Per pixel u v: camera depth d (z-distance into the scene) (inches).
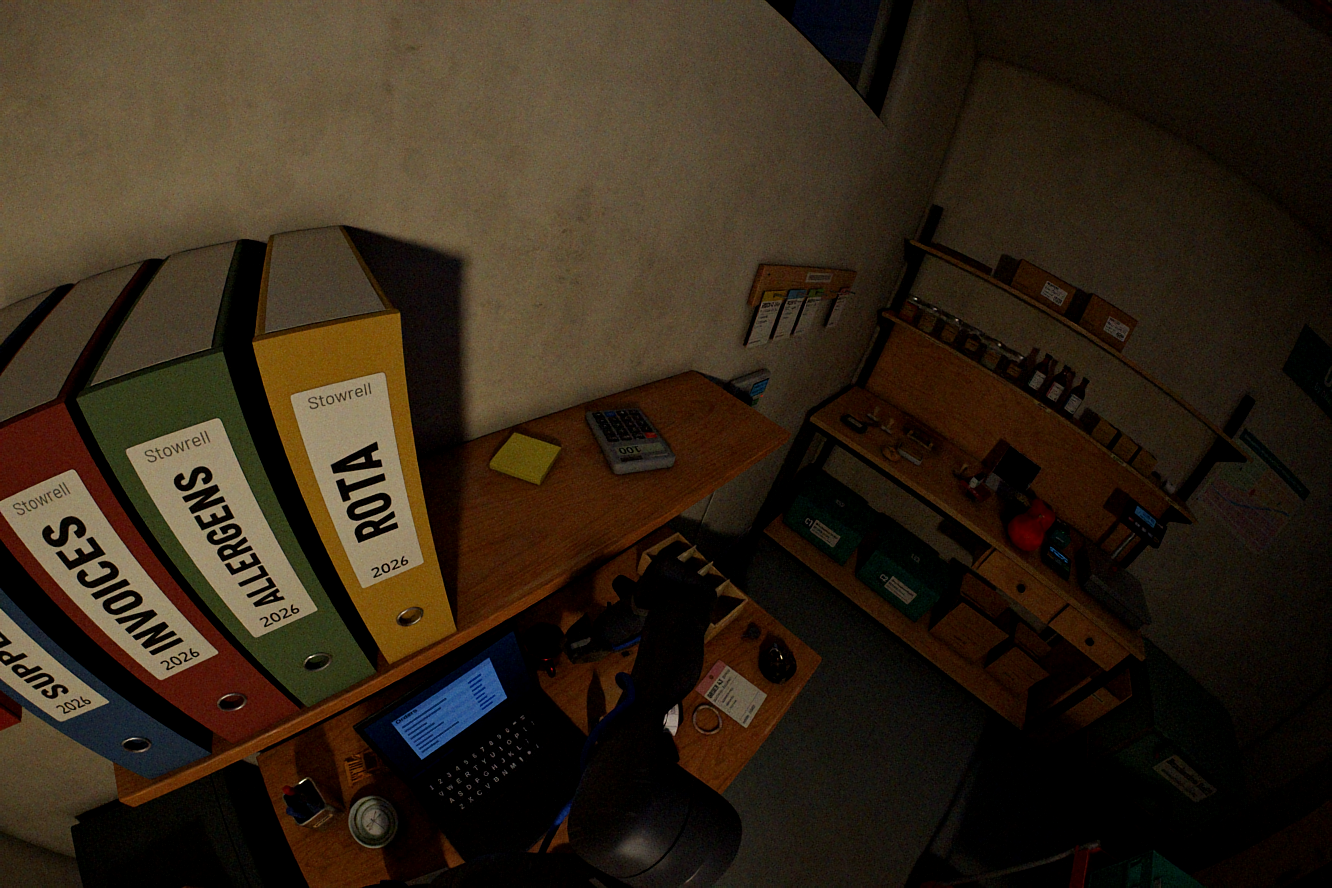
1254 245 24.94
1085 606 42.64
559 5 12.45
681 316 31.16
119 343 4.12
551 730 28.11
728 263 31.68
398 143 12.07
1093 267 48.56
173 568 5.47
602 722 11.16
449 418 20.98
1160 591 47.89
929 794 48.84
